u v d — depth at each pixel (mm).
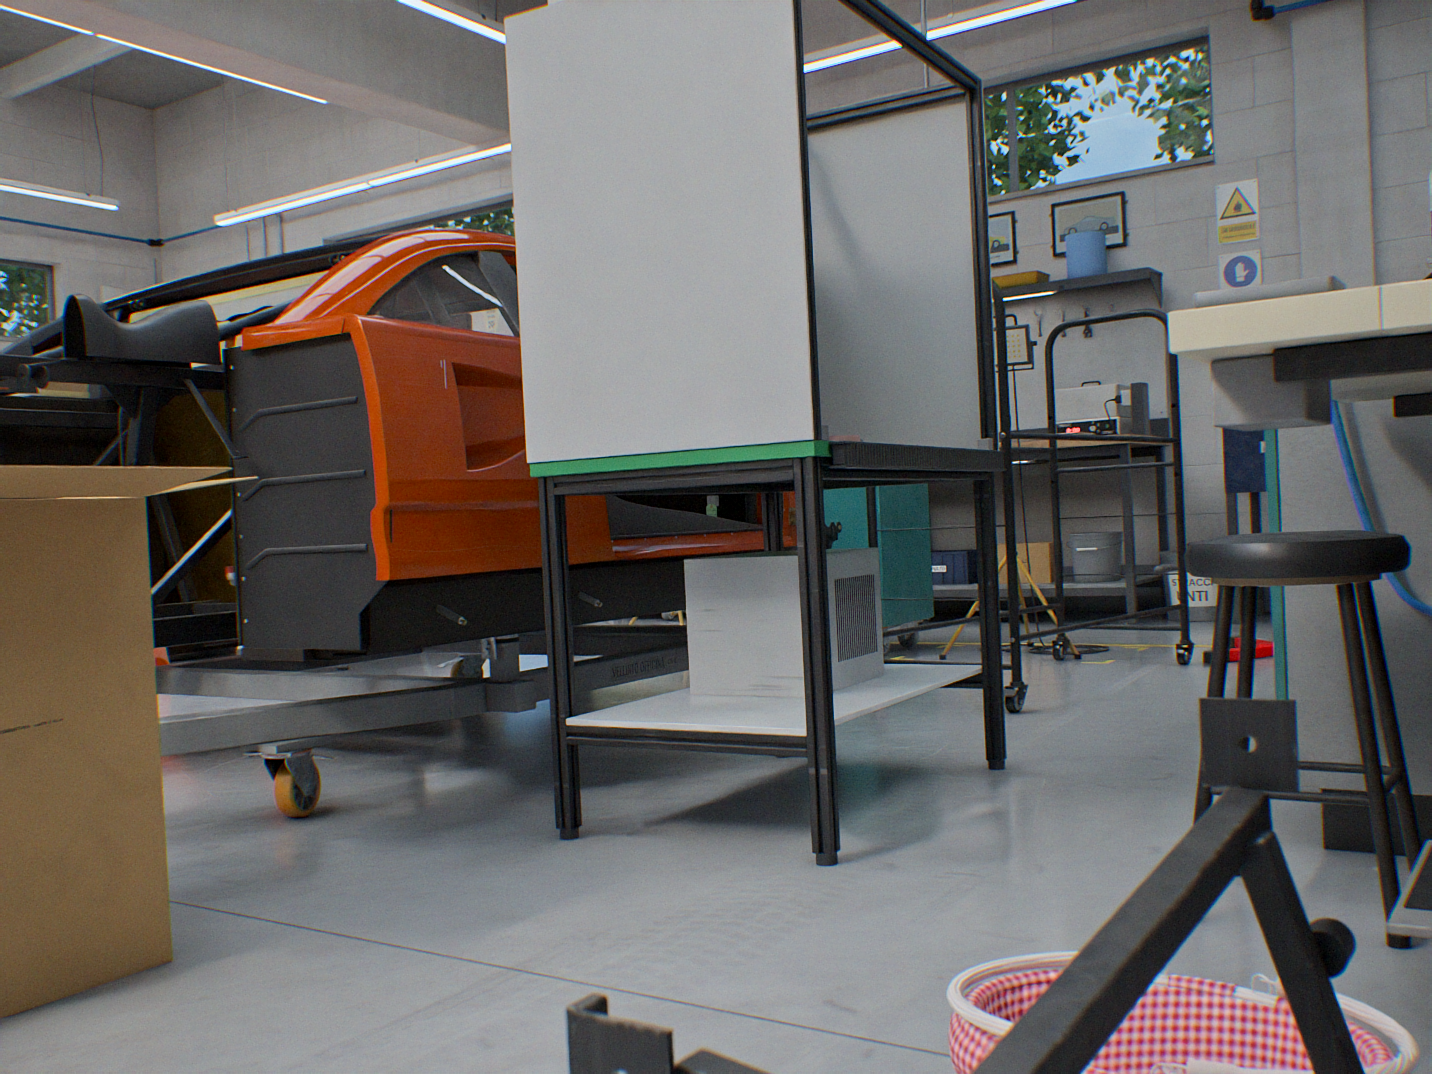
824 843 2220
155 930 1864
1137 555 6956
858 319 3146
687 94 2281
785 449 2217
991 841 2333
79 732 1781
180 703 4992
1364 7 6238
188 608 3520
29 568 1731
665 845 2420
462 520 2635
